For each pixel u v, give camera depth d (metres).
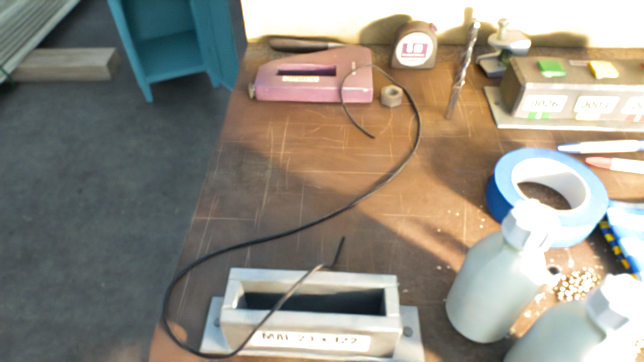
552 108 0.583
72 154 1.888
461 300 0.371
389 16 0.719
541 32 0.723
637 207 0.485
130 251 1.535
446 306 0.410
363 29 0.738
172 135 1.965
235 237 0.477
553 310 0.308
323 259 0.455
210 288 0.434
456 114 0.619
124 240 1.568
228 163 0.558
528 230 0.293
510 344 0.391
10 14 2.237
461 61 0.547
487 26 0.722
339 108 0.634
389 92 0.645
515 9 0.697
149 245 1.551
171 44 2.234
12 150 1.914
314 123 0.612
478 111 0.623
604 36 0.721
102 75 2.250
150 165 1.833
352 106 0.637
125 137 1.960
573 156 0.556
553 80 0.566
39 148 1.919
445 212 0.496
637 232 0.453
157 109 2.100
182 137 1.955
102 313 1.375
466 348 0.389
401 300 0.422
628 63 0.591
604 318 0.260
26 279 1.464
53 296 1.418
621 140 0.575
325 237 0.474
